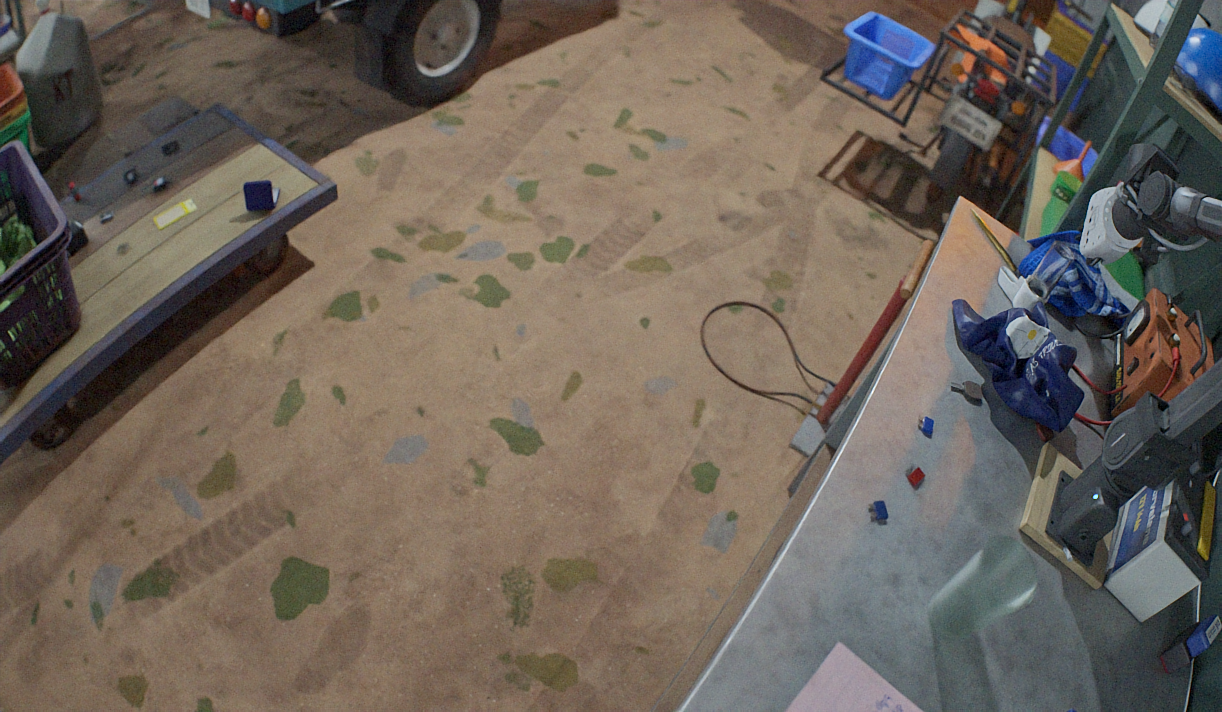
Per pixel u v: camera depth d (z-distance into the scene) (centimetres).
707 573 148.1
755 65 309.6
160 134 205.6
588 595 140.6
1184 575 51.4
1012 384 72.2
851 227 238.0
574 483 156.7
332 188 171.1
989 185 230.7
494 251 198.1
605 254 205.0
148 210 154.7
